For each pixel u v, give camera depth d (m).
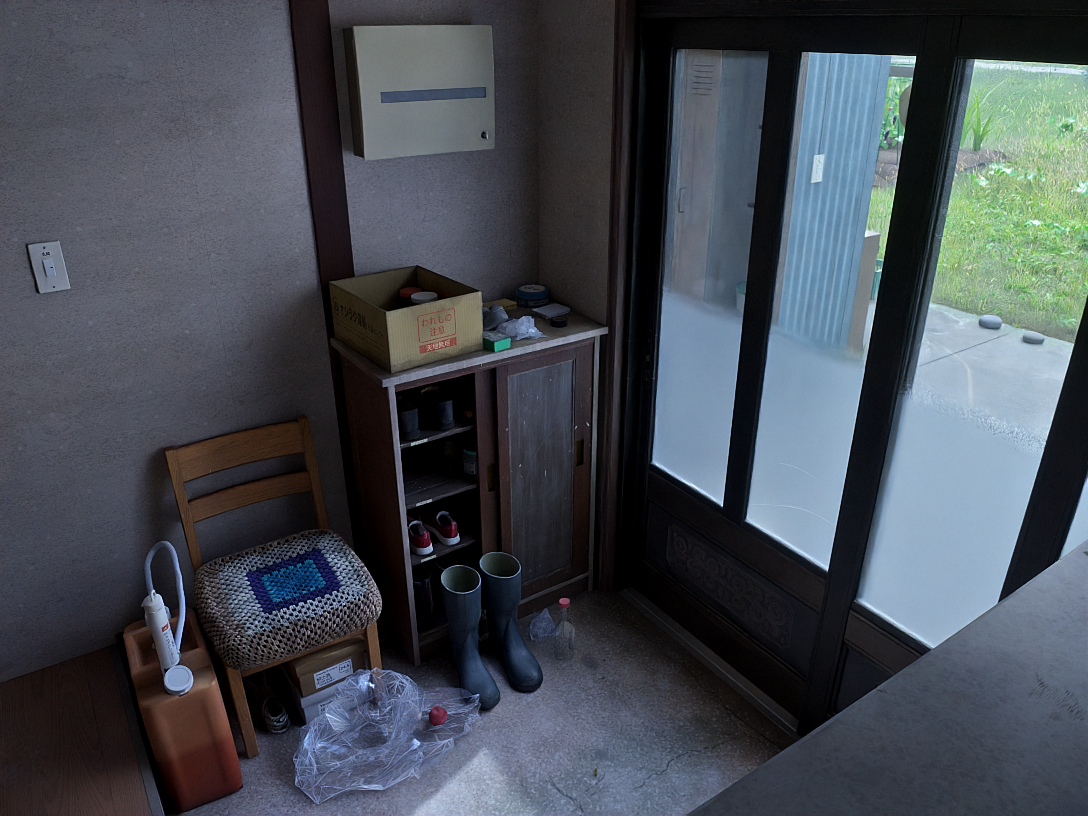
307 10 1.963
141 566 2.252
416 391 2.407
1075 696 0.244
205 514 2.223
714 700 2.316
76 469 2.059
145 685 1.857
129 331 2.014
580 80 2.233
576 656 2.489
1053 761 0.222
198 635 1.979
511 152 2.440
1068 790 0.213
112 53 1.776
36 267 1.839
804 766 0.224
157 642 1.777
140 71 1.820
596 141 2.241
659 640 2.552
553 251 2.557
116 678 2.160
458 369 2.149
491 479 2.395
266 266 2.151
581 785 2.052
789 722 2.232
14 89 1.695
